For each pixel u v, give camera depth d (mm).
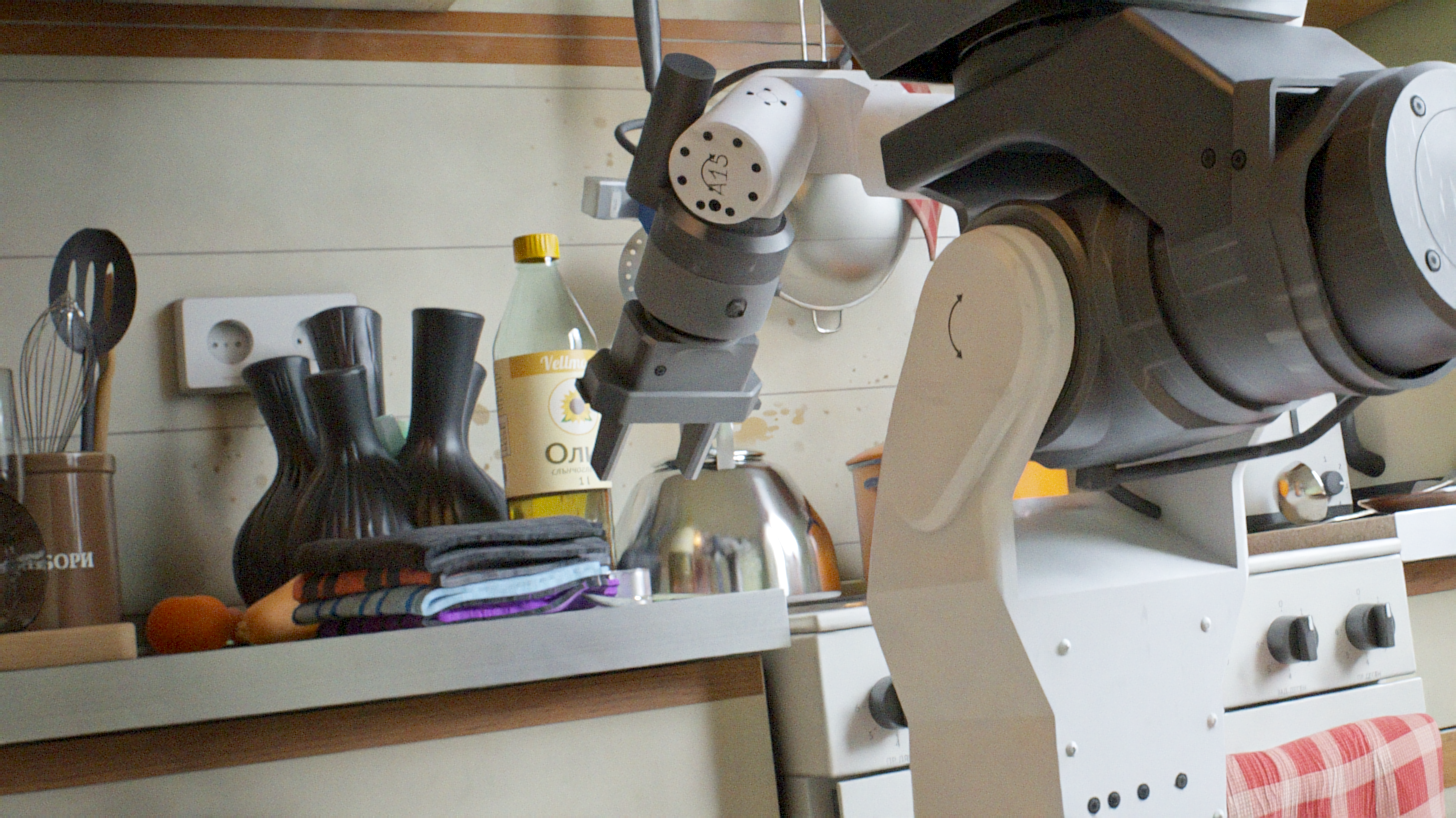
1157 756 944
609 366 1356
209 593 1690
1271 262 797
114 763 1131
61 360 1656
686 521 1671
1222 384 859
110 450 1666
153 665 1115
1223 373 852
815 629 1324
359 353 1688
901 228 2001
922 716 976
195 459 1702
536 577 1291
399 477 1561
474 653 1215
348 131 1822
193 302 1704
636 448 1920
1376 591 1582
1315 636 1517
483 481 1591
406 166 1846
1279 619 1517
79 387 1661
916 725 981
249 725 1176
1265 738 1494
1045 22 932
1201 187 819
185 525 1689
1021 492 1815
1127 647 938
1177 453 1019
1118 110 854
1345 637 1558
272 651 1152
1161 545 997
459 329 1595
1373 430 2066
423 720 1232
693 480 1694
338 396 1548
